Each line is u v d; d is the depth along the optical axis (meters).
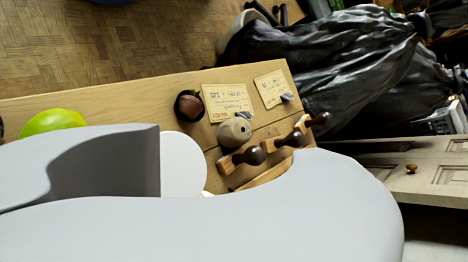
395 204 0.052
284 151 0.528
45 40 0.972
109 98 0.330
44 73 0.947
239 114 0.460
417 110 0.962
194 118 0.381
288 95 0.565
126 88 0.347
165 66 1.285
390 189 0.793
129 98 0.347
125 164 0.090
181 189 0.263
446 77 0.933
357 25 0.680
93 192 0.076
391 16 0.699
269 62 0.563
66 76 0.992
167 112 0.379
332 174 0.063
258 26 0.816
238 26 1.308
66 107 0.297
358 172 0.071
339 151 1.304
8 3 0.924
